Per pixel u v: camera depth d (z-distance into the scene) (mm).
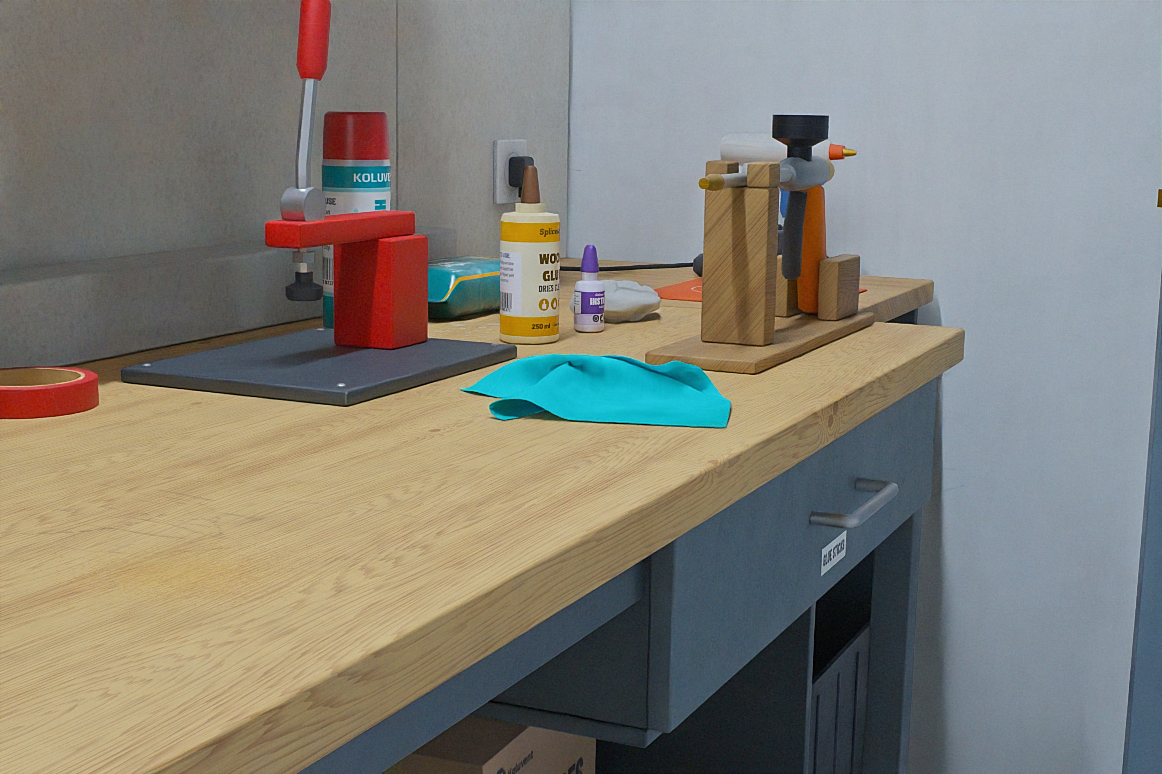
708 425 1126
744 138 2111
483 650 747
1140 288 2068
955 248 2161
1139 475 2102
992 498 2189
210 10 1588
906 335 1607
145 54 1508
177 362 1292
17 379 1193
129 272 1392
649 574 1017
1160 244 2050
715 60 2264
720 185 1360
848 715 2071
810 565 1274
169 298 1442
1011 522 2182
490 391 1230
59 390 1125
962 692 2246
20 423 1100
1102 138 2061
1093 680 2166
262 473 965
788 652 1839
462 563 783
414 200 1970
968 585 2220
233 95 1633
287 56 1710
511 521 864
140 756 545
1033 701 2205
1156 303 2063
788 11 2210
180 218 1575
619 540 882
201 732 567
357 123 1507
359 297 1379
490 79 2117
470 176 2091
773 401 1231
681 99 2293
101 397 1201
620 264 2279
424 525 852
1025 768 2223
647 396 1219
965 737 2253
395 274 1366
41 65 1388
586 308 1579
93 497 899
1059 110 2079
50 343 1312
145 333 1417
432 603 720
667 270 2207
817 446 1213
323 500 902
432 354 1355
